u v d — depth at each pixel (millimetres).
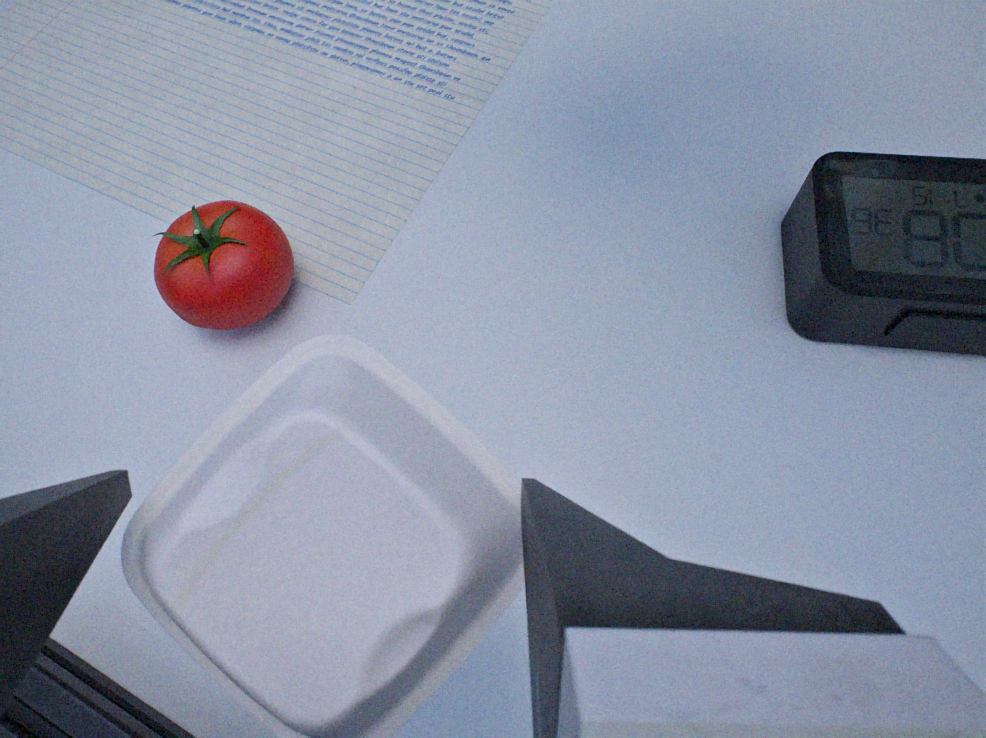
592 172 330
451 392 286
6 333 314
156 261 276
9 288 325
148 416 291
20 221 342
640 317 295
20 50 395
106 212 340
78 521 112
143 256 327
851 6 364
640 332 292
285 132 354
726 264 303
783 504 257
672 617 72
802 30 359
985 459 259
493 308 302
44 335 312
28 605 100
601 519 103
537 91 354
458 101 355
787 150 327
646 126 339
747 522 255
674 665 62
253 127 357
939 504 253
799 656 63
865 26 357
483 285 307
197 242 276
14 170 356
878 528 251
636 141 336
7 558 95
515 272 309
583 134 340
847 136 328
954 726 56
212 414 290
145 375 300
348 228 325
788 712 57
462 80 361
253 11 396
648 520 258
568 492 265
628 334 292
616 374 284
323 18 389
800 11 365
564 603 73
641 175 327
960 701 59
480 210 325
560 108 348
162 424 289
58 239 335
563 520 102
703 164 327
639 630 66
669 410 276
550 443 274
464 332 298
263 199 336
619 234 314
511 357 291
